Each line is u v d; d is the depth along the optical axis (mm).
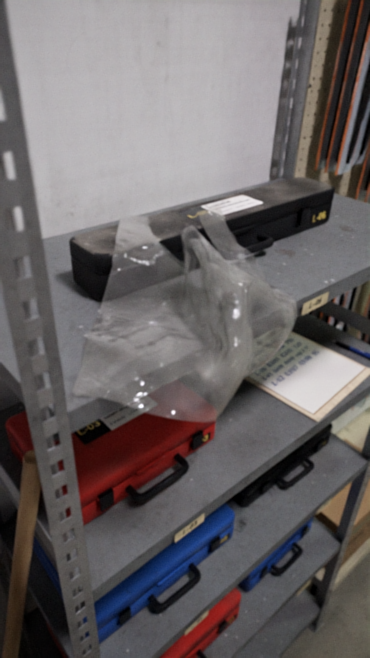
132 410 845
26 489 620
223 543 1055
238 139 1080
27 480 613
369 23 1012
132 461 750
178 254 707
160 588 952
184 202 1055
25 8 701
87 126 835
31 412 444
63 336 590
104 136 864
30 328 404
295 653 1677
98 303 659
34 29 720
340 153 1157
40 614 1281
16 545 676
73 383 517
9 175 784
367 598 1839
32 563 1018
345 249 834
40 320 407
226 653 1215
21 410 939
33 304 652
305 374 1047
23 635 1360
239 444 879
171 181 1007
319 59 1103
